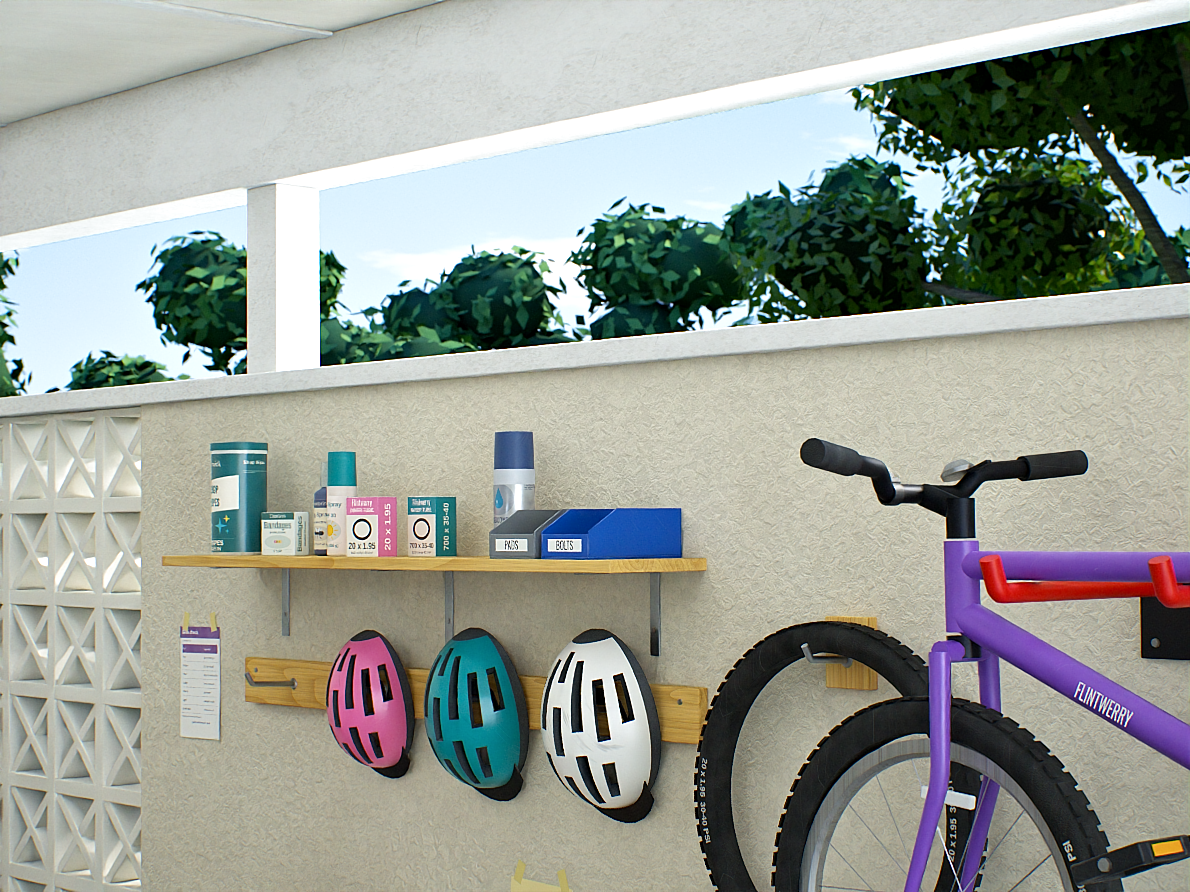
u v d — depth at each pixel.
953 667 3.011
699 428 3.371
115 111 4.633
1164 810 2.767
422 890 3.840
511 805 3.673
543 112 3.646
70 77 4.474
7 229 4.963
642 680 3.378
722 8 3.352
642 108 3.504
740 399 3.310
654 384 3.444
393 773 3.893
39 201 4.860
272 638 4.183
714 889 3.330
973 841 2.657
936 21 3.052
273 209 4.241
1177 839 2.283
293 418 4.146
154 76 4.470
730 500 3.321
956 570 2.609
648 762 3.379
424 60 3.878
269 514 4.028
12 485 4.981
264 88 4.235
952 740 2.643
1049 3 2.915
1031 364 2.926
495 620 3.711
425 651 3.846
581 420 3.565
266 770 4.189
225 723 4.293
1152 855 2.244
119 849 4.683
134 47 4.199
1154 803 2.777
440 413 3.828
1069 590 2.586
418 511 3.718
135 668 4.585
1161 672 2.773
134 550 4.609
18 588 4.962
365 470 3.981
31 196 4.886
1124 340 2.822
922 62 3.169
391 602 3.918
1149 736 2.411
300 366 4.261
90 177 4.702
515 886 3.659
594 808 3.526
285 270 4.245
